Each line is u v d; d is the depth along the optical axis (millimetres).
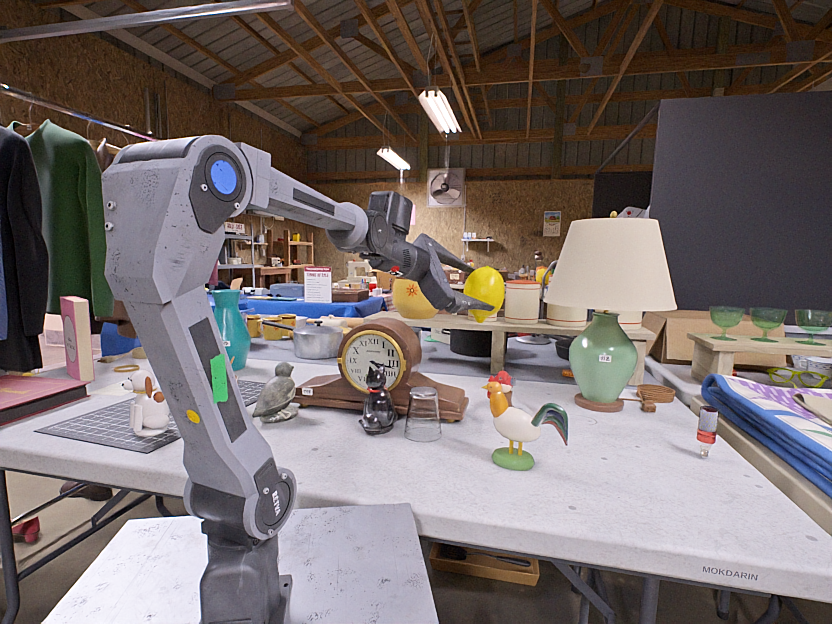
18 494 2001
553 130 7559
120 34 4746
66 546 1216
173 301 310
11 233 1373
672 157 1935
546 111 7614
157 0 4543
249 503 377
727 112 1868
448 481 730
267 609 411
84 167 1523
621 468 787
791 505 678
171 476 744
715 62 4769
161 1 4569
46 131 1519
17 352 1409
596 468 786
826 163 1815
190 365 330
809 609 1425
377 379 915
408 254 649
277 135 7585
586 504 669
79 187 1518
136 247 301
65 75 4072
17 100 3700
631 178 3496
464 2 3886
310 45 5753
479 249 8044
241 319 1390
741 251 1924
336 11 5521
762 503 682
